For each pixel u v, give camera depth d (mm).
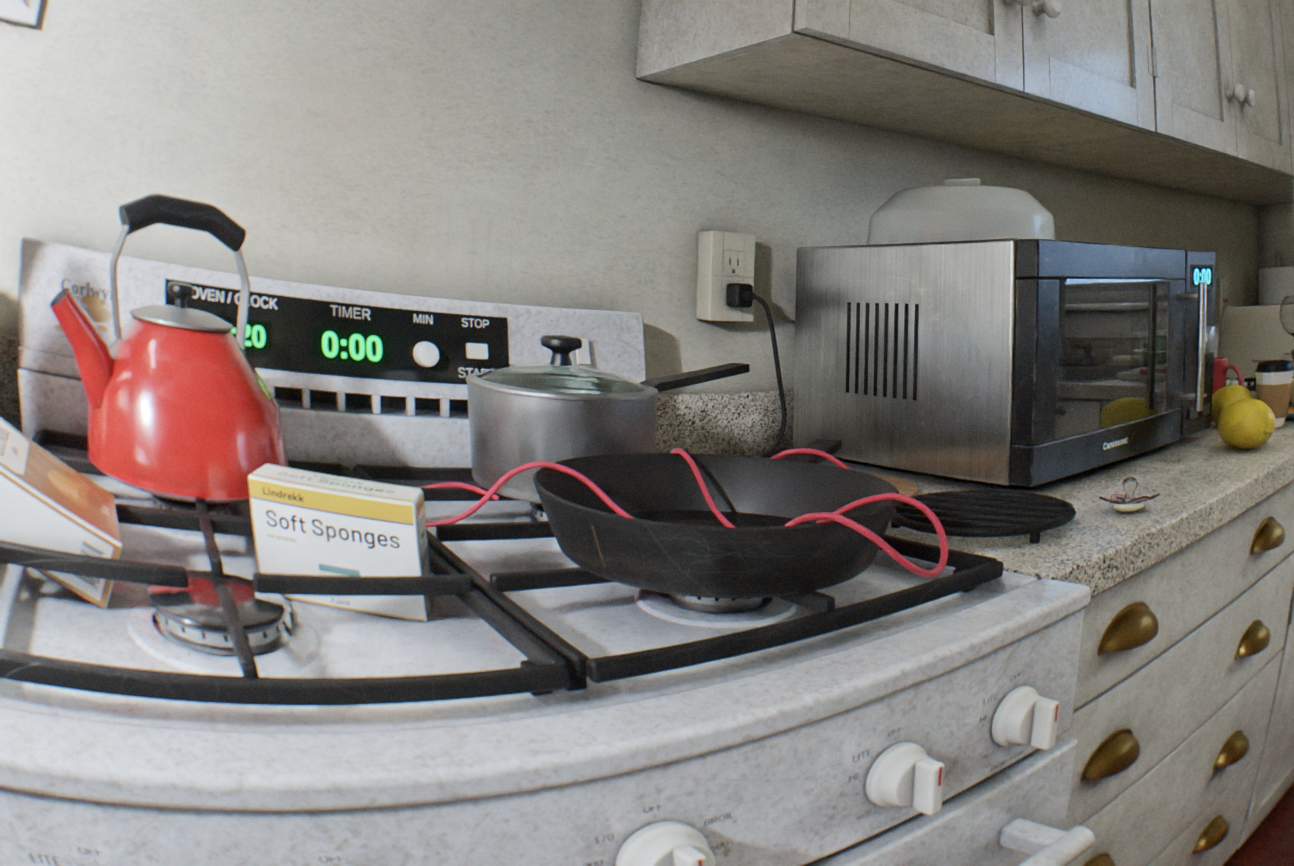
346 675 339
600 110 1109
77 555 274
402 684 305
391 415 781
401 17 927
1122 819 733
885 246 1127
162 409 443
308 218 819
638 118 1148
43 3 592
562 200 1054
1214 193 2275
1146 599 778
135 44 681
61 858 105
